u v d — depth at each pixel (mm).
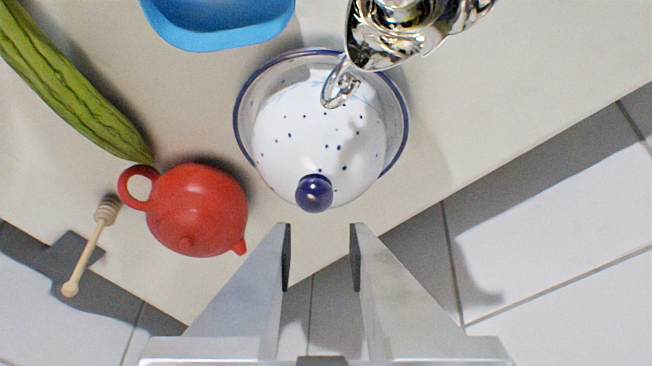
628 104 505
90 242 478
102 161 493
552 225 484
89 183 511
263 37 358
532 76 416
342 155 370
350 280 642
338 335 599
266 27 366
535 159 546
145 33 408
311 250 557
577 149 516
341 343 588
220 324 136
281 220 531
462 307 500
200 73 428
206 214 452
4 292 603
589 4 378
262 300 150
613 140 492
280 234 206
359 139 374
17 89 446
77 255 571
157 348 118
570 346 407
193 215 449
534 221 501
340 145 368
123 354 674
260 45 410
